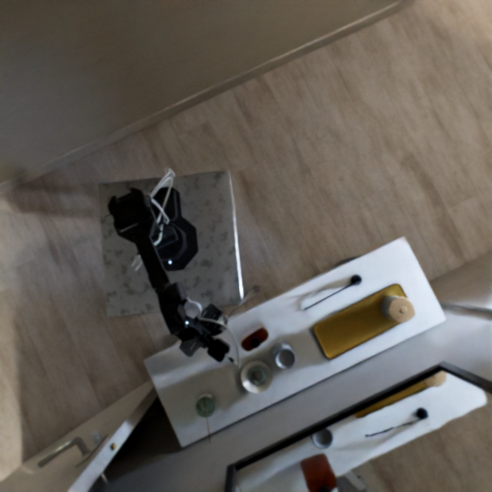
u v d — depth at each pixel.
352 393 1.233
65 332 2.234
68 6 1.293
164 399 1.426
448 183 2.289
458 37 2.351
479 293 1.618
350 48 2.348
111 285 1.494
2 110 1.630
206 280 1.495
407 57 2.343
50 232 2.275
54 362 2.223
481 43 2.348
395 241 1.465
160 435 1.732
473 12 2.362
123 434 1.309
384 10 2.261
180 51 1.791
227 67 2.107
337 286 1.453
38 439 2.194
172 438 1.615
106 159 2.304
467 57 2.342
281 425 1.245
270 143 2.308
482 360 1.056
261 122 2.317
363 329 1.439
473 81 2.332
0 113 1.642
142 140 2.311
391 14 2.346
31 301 2.247
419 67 2.339
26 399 2.209
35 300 2.247
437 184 2.289
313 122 2.317
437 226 2.272
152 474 1.340
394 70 2.338
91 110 1.919
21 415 2.203
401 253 1.461
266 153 2.304
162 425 1.873
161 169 2.299
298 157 2.302
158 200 1.462
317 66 2.340
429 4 2.366
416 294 1.451
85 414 2.202
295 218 2.277
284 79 2.335
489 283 1.686
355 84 2.332
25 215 2.282
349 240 2.267
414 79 2.334
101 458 1.123
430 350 1.280
